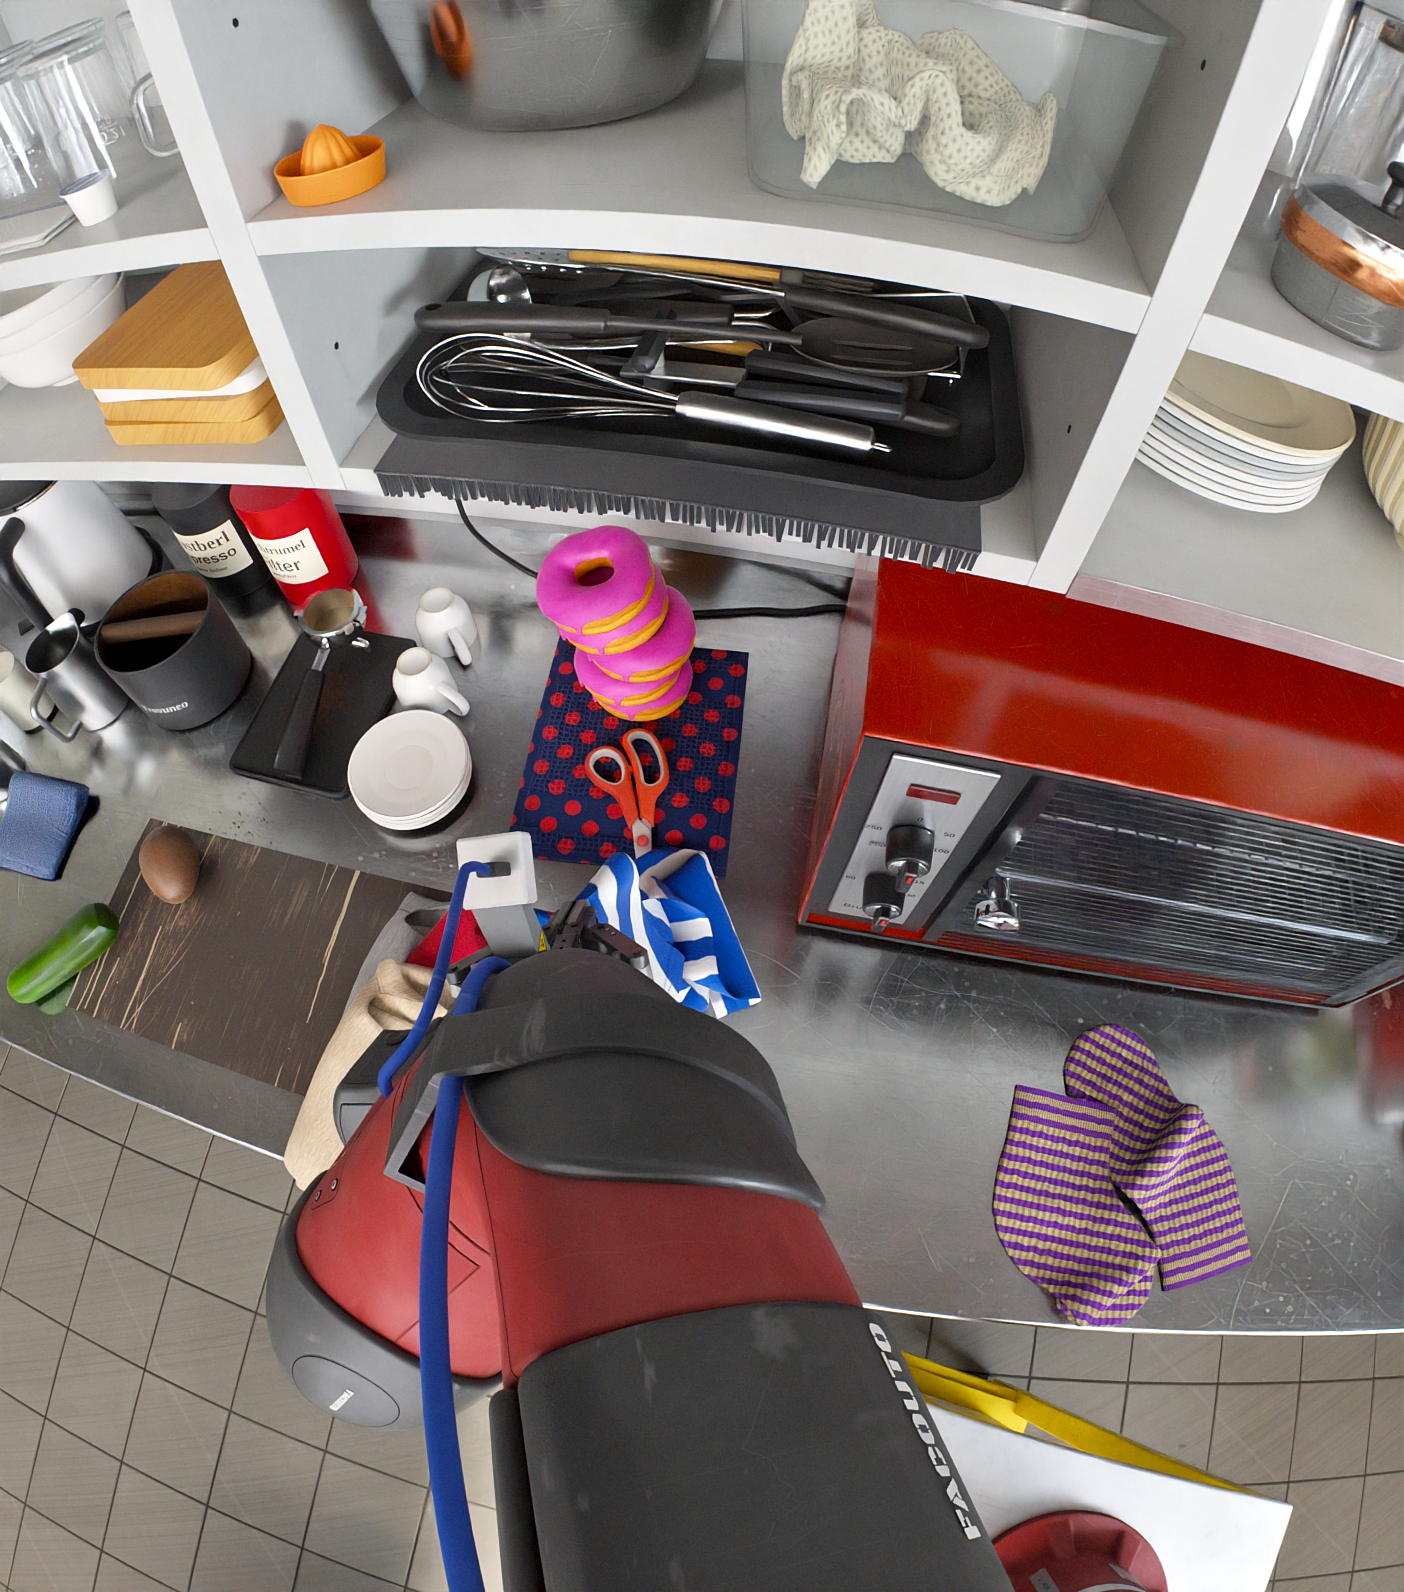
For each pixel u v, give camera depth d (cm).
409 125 37.8
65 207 36.0
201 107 26.5
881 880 58.8
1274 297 29.0
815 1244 15.0
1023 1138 61.6
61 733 76.5
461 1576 8.3
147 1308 126.1
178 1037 65.6
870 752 46.3
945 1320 128.5
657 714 79.7
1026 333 49.6
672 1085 16.9
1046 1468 52.9
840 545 44.3
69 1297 125.4
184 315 46.1
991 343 49.2
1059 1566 46.0
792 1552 8.7
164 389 44.5
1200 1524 48.9
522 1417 11.2
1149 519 44.4
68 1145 140.3
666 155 33.5
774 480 44.7
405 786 75.3
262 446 48.1
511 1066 17.4
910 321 41.1
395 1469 115.4
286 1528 108.2
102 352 44.7
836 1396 11.1
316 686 78.1
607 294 49.8
